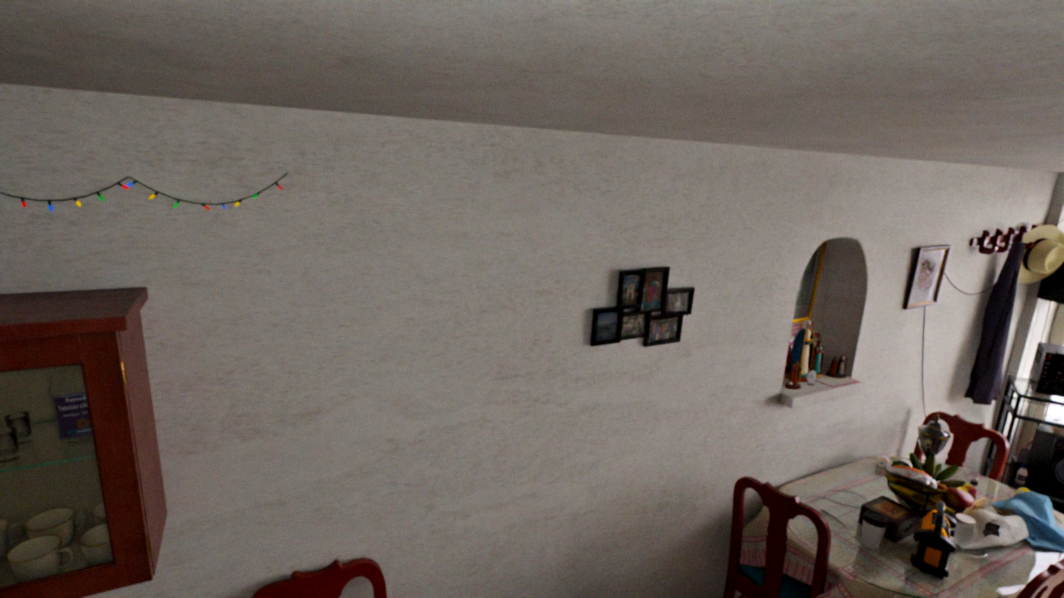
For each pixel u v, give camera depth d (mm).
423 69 768
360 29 557
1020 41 501
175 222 1321
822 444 2821
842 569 2100
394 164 1523
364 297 1570
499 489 1947
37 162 1181
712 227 2123
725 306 2258
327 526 1681
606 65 687
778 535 2256
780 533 2246
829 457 2880
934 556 2089
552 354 1916
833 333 2867
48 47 721
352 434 1649
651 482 2299
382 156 1504
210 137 1313
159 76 937
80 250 1250
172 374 1393
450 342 1727
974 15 432
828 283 2850
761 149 2146
